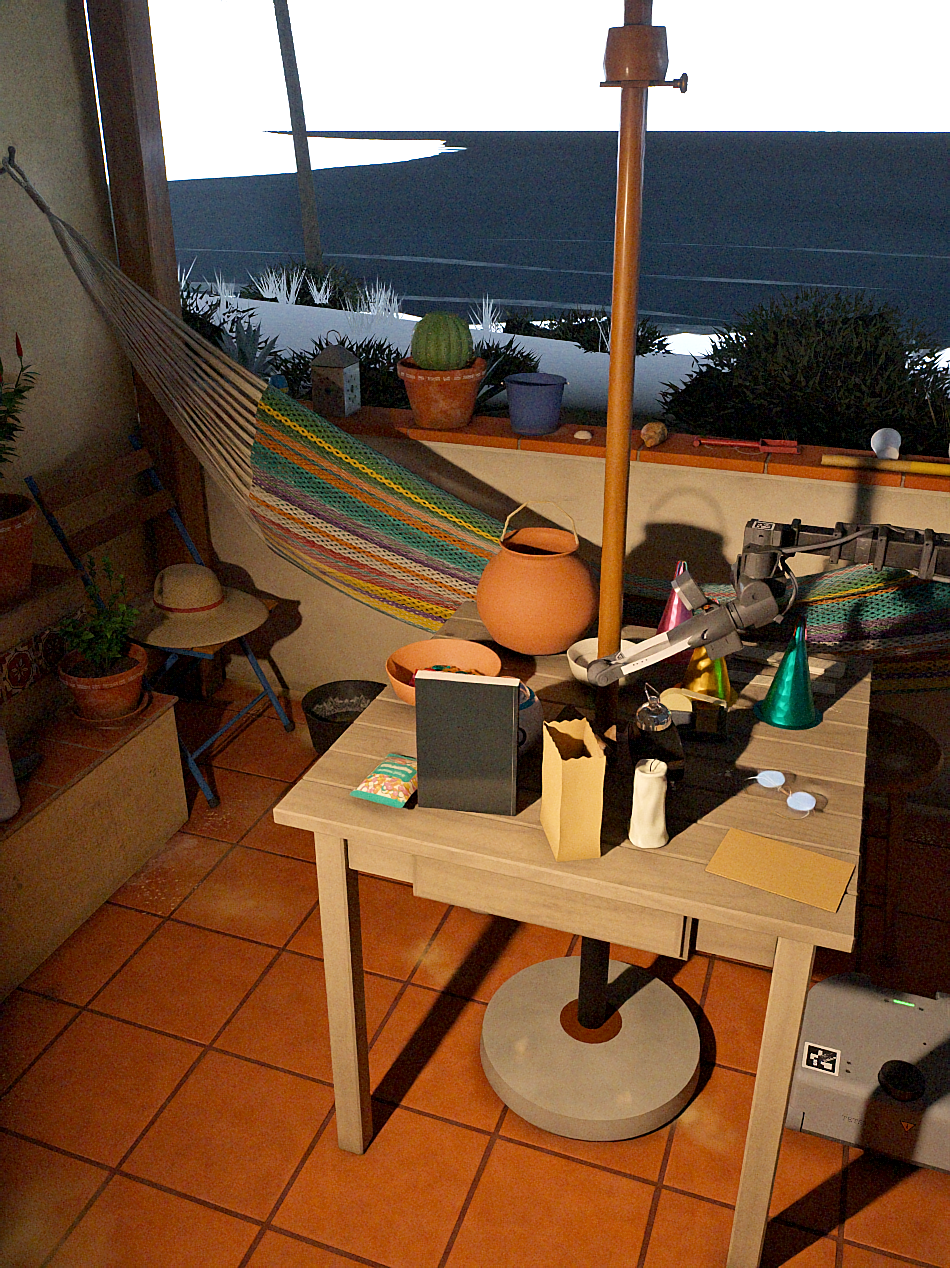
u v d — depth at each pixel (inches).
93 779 93.68
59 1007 86.18
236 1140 74.86
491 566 77.17
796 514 104.19
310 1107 77.39
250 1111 77.07
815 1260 66.80
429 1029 84.08
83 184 106.87
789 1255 67.11
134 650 101.57
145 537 124.99
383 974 89.62
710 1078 79.70
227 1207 70.21
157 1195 70.98
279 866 102.59
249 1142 74.71
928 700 107.06
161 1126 75.90
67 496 105.13
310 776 64.20
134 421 119.96
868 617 92.02
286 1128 75.76
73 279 107.55
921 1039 74.72
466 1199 70.82
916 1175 72.19
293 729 125.77
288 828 108.13
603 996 78.40
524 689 65.14
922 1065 72.65
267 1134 75.31
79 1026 84.35
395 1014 85.51
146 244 109.40
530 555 74.45
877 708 109.24
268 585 129.45
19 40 96.43
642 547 111.03
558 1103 74.62
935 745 87.60
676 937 56.58
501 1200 70.68
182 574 109.56
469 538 97.55
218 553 130.11
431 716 58.63
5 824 84.65
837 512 102.76
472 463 113.82
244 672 136.22
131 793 99.30
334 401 117.88
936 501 99.23
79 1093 78.49
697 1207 70.15
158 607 110.15
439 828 59.45
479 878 59.61
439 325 109.93
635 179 55.27
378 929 94.55
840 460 100.56
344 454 96.75
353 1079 70.66
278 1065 80.91
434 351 110.29
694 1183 71.75
